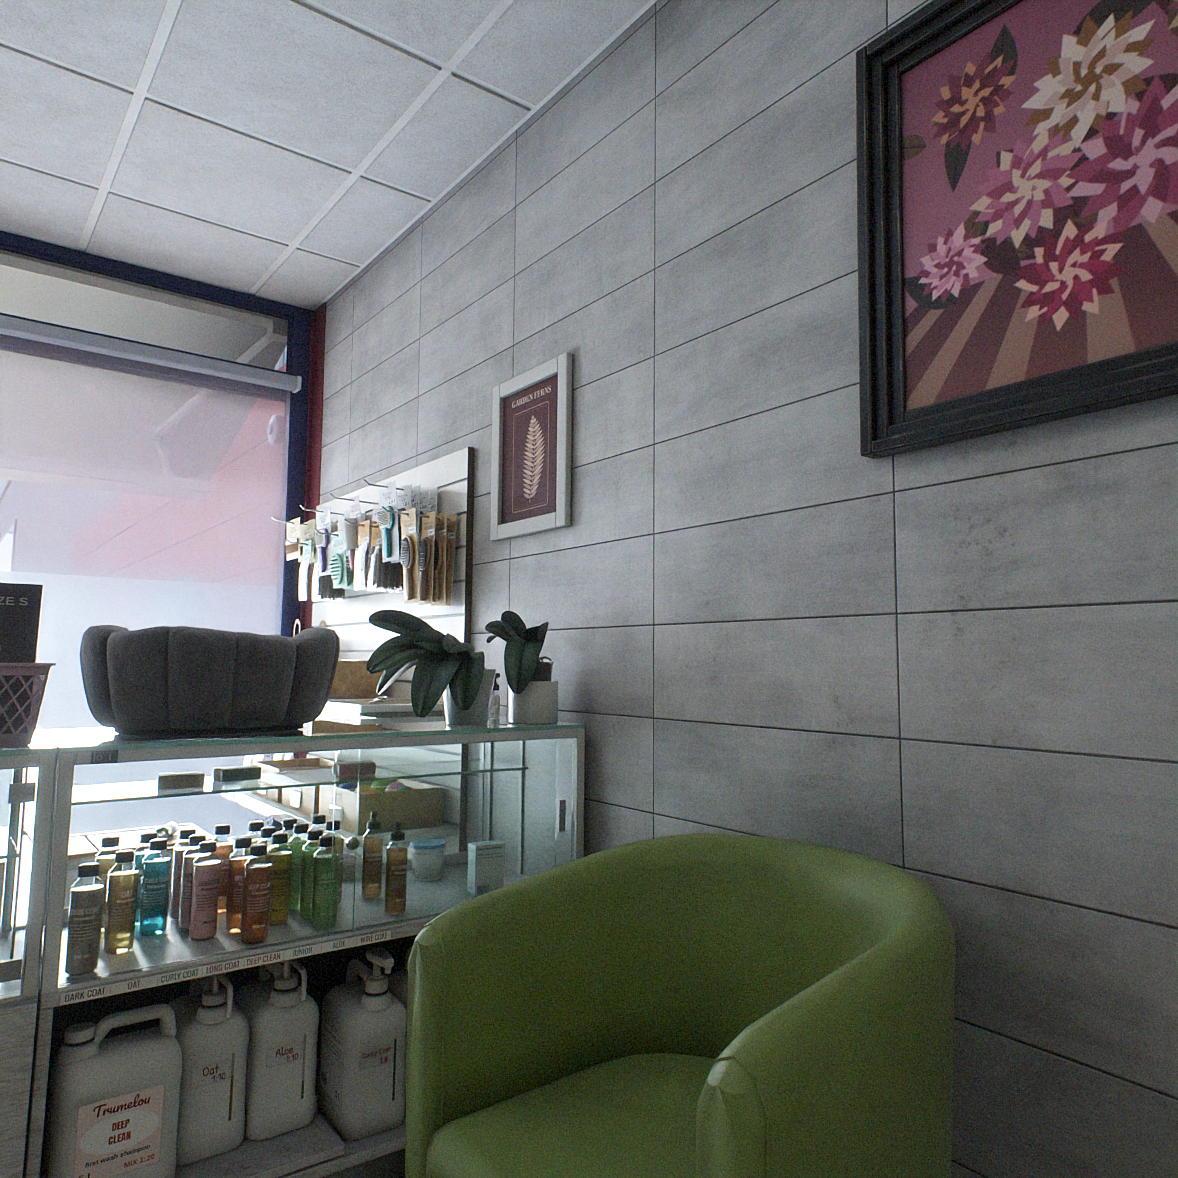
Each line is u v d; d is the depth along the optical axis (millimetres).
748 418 1723
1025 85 1310
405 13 2077
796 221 1657
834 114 1602
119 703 1588
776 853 1412
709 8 1892
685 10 1955
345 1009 1769
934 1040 991
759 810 1640
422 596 2543
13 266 3399
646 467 1964
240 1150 1643
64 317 3715
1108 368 1182
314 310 3820
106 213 3017
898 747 1415
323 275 3460
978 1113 1281
